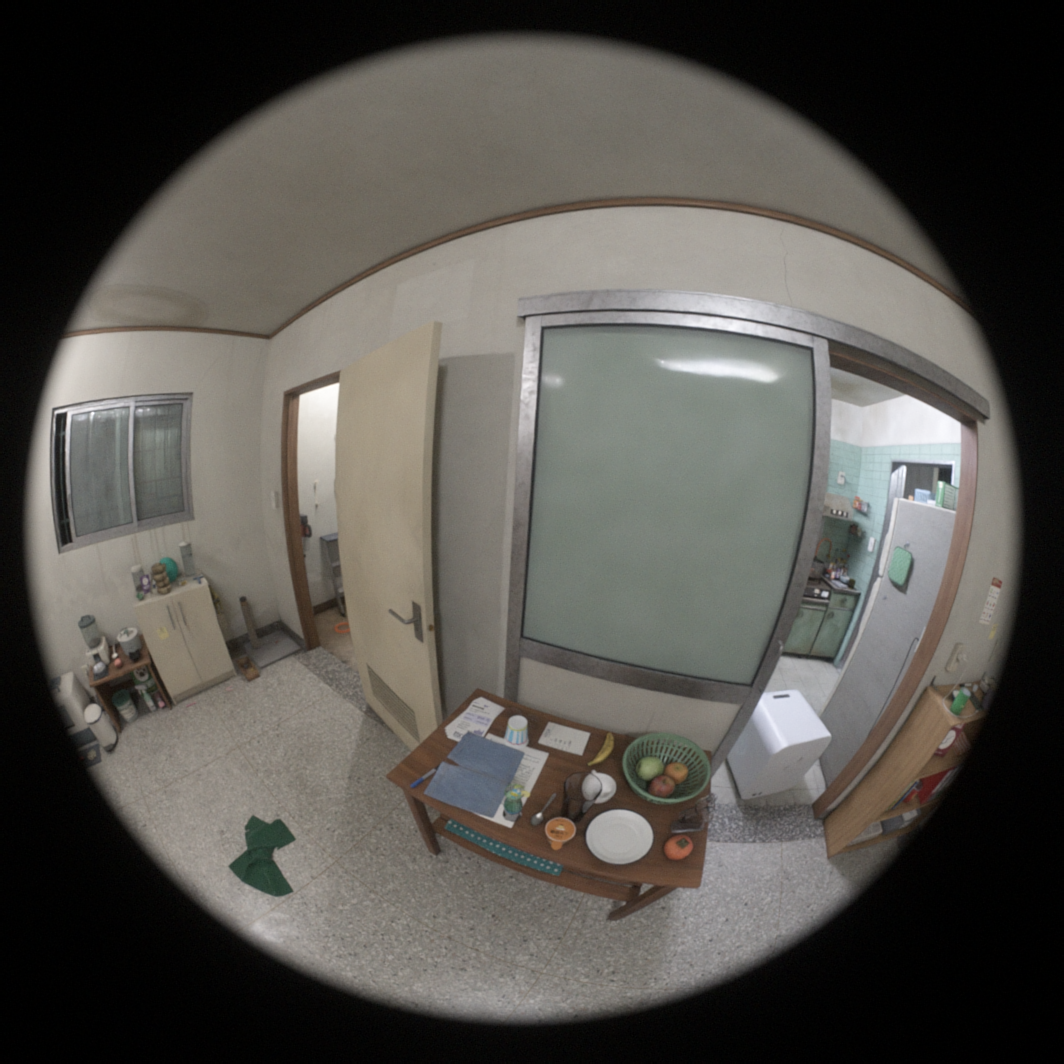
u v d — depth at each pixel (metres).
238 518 1.901
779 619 0.747
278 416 1.772
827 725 1.154
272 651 1.977
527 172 0.603
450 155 0.500
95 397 0.540
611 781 0.686
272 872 0.458
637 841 0.507
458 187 0.674
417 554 0.999
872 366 0.491
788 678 1.976
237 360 1.581
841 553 2.254
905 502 0.870
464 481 1.175
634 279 0.781
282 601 2.210
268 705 1.466
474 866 0.821
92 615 0.614
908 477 1.856
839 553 2.267
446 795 0.655
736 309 0.630
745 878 0.550
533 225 0.856
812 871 0.383
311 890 0.472
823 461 0.622
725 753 0.864
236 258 0.699
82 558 0.600
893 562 0.930
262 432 1.935
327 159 0.377
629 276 0.785
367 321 1.266
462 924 0.519
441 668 1.431
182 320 0.957
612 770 0.768
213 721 1.124
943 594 0.454
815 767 1.031
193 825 0.418
